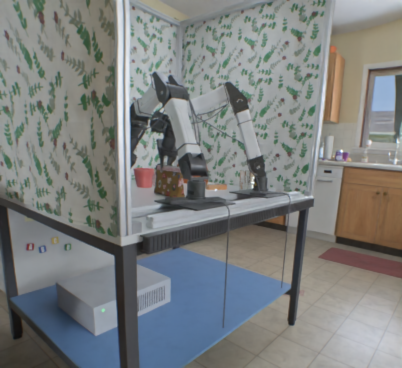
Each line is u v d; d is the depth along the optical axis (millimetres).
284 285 1725
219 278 1770
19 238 1695
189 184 975
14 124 968
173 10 3141
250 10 1654
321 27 1442
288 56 1569
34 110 845
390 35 3250
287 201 1361
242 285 1694
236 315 1382
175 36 1975
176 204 938
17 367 1293
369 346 1577
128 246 726
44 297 1436
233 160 1886
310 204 1505
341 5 2914
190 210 887
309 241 3482
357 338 1647
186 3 3012
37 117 840
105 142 651
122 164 661
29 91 846
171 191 1292
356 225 3224
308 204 1485
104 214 699
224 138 1901
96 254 2115
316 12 1439
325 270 2621
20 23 792
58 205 856
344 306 2003
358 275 2547
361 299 2113
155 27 1835
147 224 790
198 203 977
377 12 3052
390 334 1692
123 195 678
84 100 696
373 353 1518
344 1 2848
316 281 2381
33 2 741
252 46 1688
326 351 1526
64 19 672
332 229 3378
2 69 951
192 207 903
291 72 1569
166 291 1443
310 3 1448
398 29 3205
